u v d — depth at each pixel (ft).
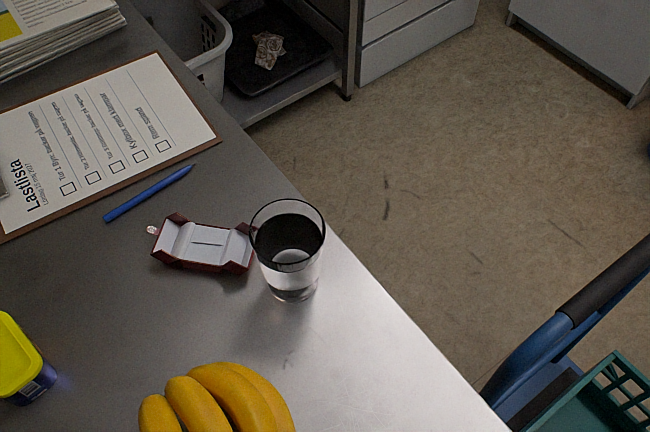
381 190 6.076
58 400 1.983
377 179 6.157
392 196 6.031
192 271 2.253
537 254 5.627
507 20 7.476
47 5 2.899
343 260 2.273
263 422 1.716
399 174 6.192
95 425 1.935
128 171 2.512
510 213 5.896
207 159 2.567
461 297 5.378
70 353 2.074
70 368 2.044
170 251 2.278
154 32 3.049
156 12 6.022
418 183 6.122
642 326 5.208
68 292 2.209
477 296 5.383
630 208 5.916
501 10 7.699
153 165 2.530
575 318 2.223
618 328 5.199
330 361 2.046
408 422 1.928
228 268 2.185
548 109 6.695
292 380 2.010
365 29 6.205
